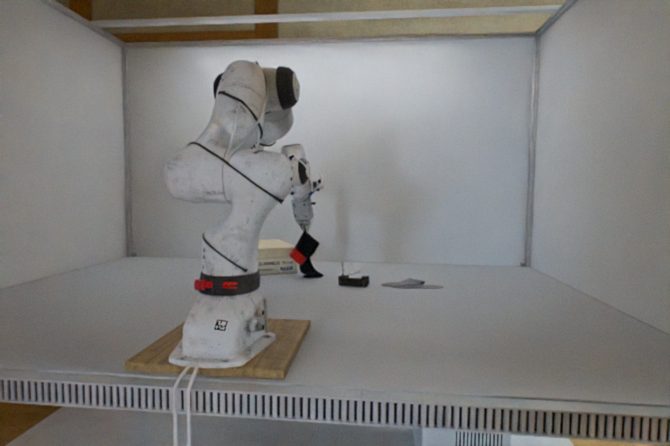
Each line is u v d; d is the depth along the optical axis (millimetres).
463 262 1927
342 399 678
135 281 1513
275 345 845
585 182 1397
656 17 1051
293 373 759
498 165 1883
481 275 1683
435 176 1914
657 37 1046
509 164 1878
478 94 1871
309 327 1000
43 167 1546
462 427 663
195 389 703
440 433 1182
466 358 836
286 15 1699
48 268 1578
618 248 1200
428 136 1905
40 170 1533
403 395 687
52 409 2073
